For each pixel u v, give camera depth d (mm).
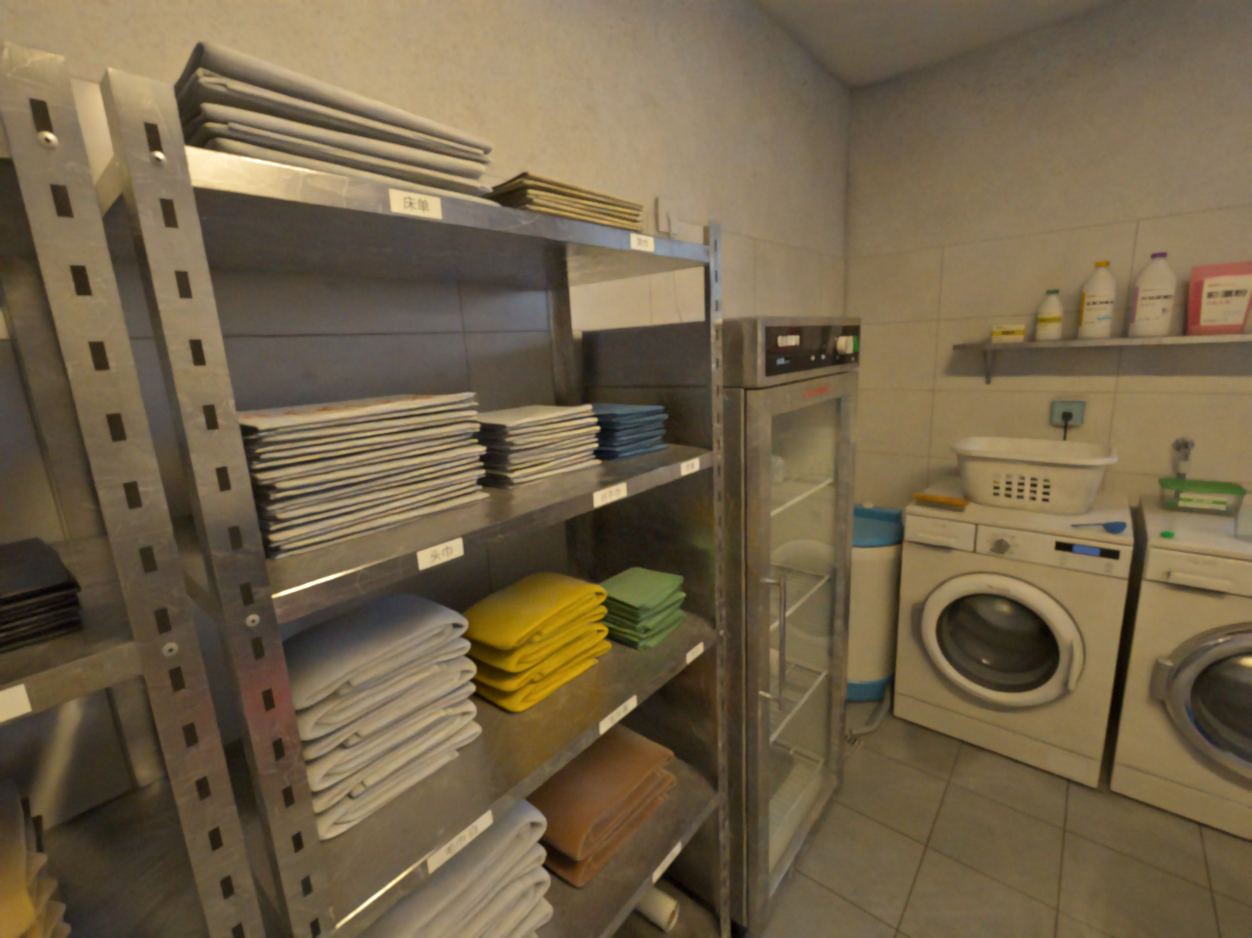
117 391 391
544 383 1242
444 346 1045
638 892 974
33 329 641
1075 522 1723
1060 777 1815
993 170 2153
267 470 567
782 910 1438
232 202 460
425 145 620
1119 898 1425
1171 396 1949
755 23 1773
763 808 1227
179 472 759
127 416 397
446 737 771
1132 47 1854
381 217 534
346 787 674
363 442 621
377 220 545
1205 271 1782
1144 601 1596
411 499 677
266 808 493
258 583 471
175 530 694
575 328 1298
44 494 662
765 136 1891
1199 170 1809
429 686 748
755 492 1066
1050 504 1804
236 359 796
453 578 1110
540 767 757
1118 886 1456
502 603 949
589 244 732
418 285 994
